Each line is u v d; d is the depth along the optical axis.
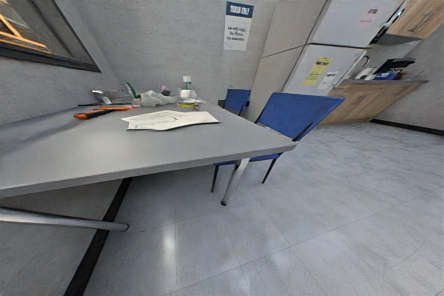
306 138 1.652
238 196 0.803
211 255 0.527
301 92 1.202
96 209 0.574
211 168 1.072
